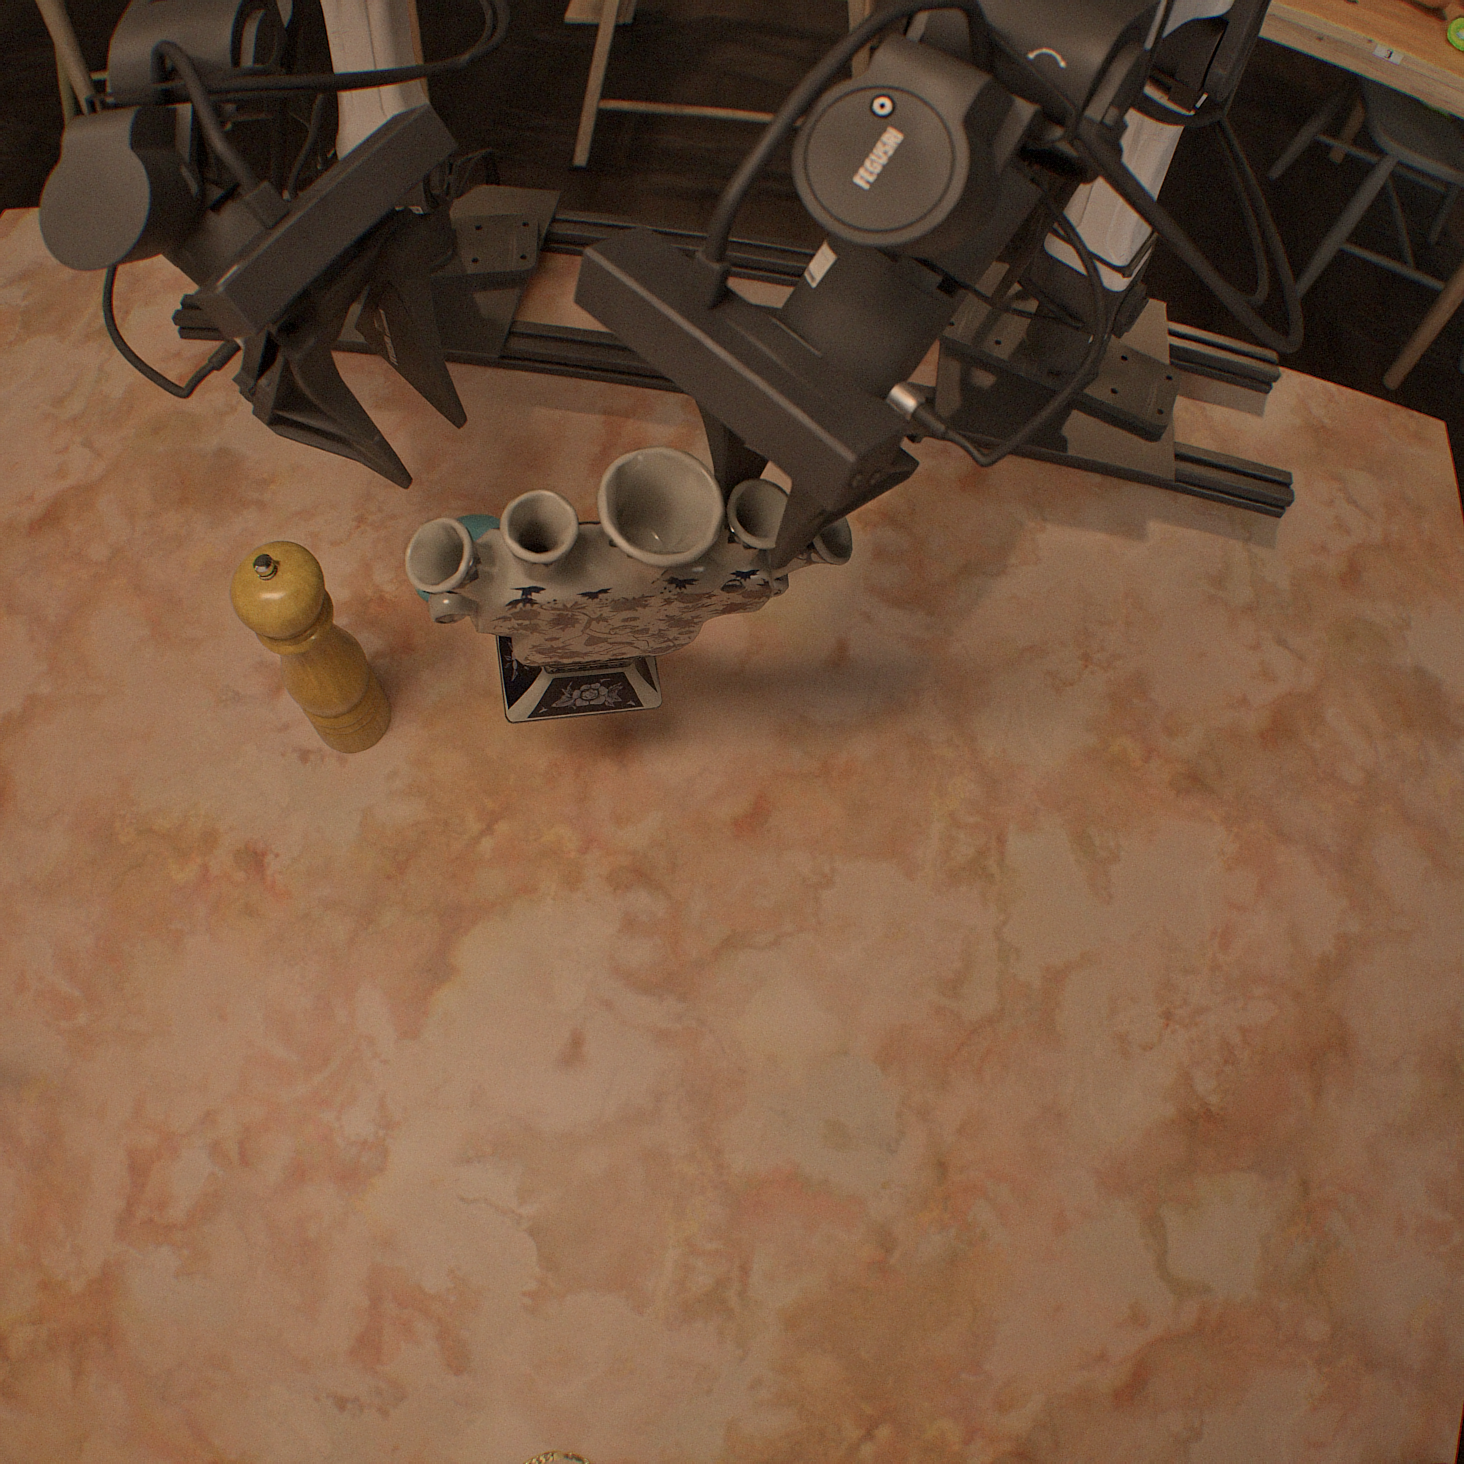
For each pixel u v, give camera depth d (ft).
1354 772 2.712
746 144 6.658
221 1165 2.255
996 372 2.946
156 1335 2.101
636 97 6.805
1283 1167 2.350
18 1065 2.291
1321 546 2.955
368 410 2.957
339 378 1.627
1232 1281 2.254
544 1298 2.203
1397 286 6.661
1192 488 2.948
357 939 2.455
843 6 7.344
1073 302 2.579
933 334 1.410
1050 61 1.176
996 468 2.974
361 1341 2.142
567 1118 2.343
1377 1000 2.498
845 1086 2.394
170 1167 2.243
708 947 2.489
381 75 1.535
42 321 3.070
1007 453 1.431
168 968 2.402
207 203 1.503
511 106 6.740
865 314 1.366
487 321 2.932
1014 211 1.305
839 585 2.821
